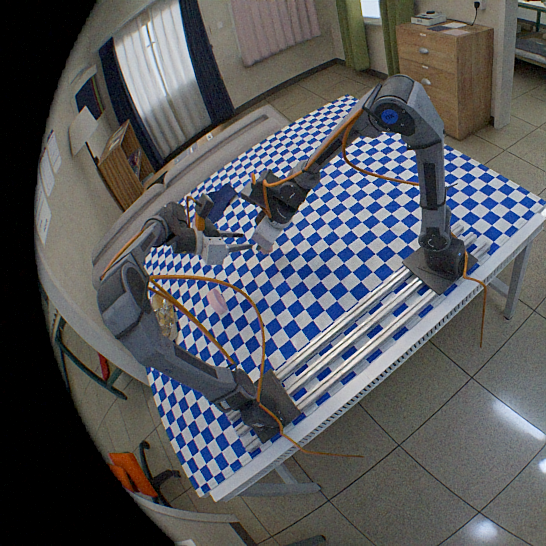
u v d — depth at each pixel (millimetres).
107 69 1100
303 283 737
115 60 1129
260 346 616
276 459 455
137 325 214
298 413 505
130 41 1240
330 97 2979
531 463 1041
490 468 1033
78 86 593
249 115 1254
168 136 2211
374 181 977
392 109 415
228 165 1072
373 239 831
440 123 490
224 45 2337
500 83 2193
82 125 683
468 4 1915
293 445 480
